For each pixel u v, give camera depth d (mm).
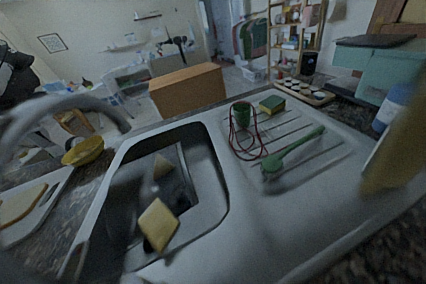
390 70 362
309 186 283
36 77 866
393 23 886
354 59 429
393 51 346
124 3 2607
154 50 3115
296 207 258
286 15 1654
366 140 346
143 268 228
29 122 110
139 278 157
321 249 208
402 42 380
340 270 190
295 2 1710
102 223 316
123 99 3012
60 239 291
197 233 360
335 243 210
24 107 114
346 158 320
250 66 3082
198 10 3033
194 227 372
